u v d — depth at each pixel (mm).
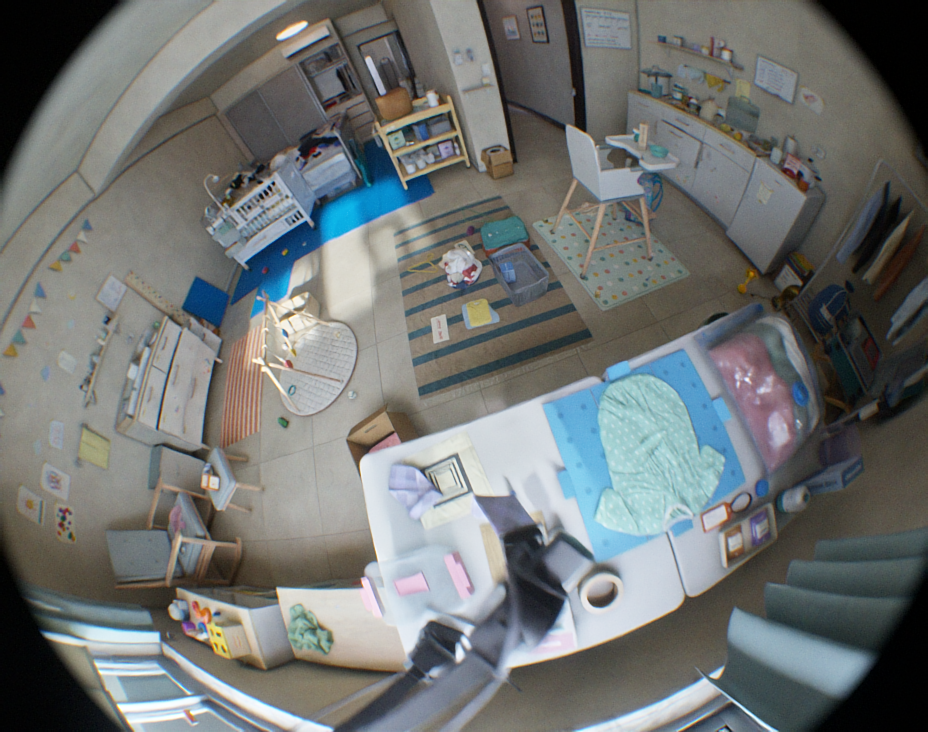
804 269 1079
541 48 2164
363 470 794
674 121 1537
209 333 2456
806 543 363
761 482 477
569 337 1652
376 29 2877
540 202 2303
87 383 938
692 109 1300
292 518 1525
